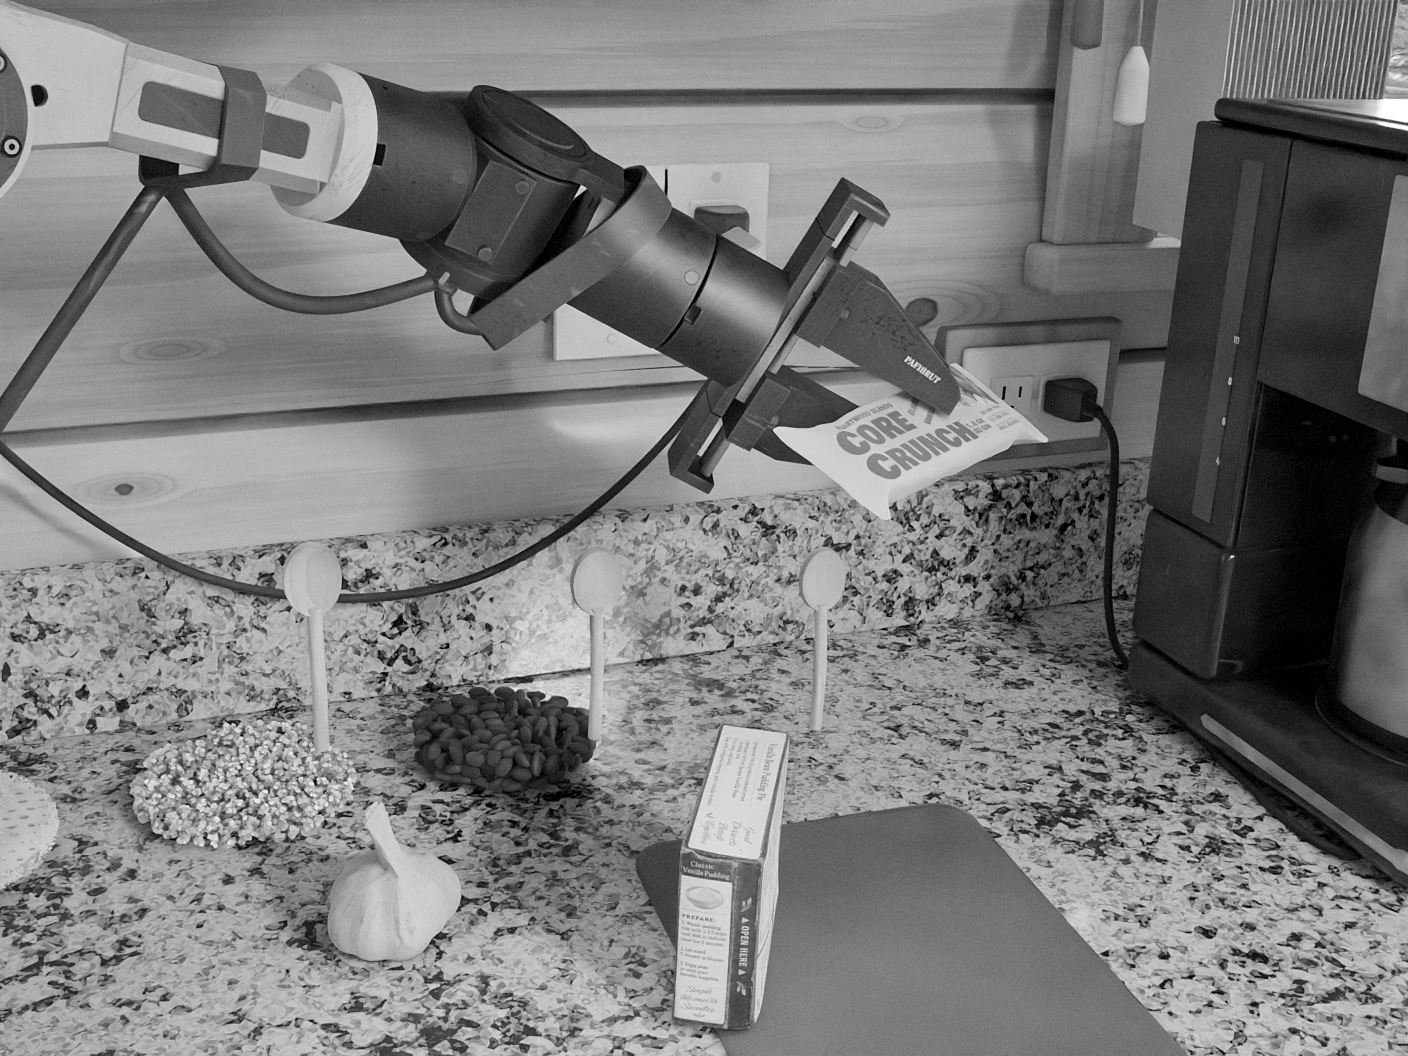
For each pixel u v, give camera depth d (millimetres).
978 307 1047
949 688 991
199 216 584
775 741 727
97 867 777
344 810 835
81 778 856
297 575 725
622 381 990
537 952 724
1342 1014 695
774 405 696
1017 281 1047
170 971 702
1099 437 1106
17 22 475
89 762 873
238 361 891
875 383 1055
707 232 672
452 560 942
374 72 872
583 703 958
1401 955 737
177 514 905
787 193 970
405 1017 678
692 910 650
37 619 867
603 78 920
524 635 976
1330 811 814
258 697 928
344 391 927
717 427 1016
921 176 1000
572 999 693
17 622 864
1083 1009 690
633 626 1001
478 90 644
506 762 835
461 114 618
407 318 912
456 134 609
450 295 656
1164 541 930
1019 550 1088
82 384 868
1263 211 824
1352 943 746
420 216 609
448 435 958
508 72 898
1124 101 903
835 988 700
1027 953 728
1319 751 838
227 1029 666
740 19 925
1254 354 841
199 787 821
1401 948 742
